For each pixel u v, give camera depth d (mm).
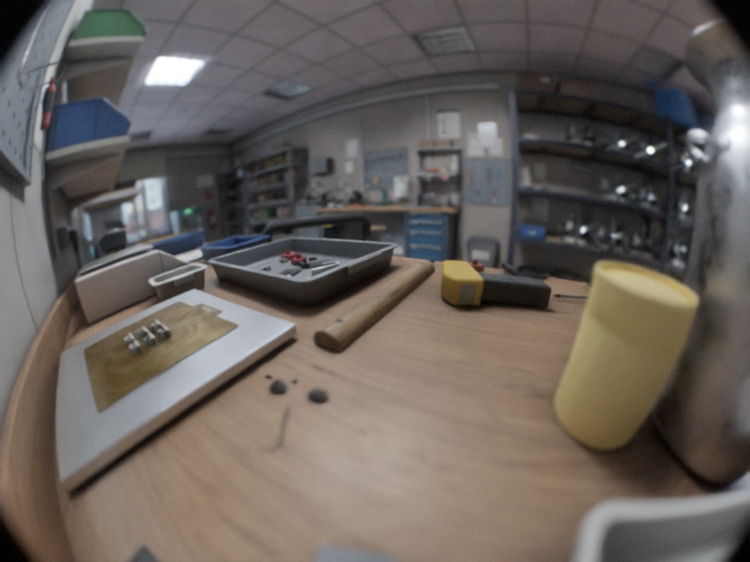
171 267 435
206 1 713
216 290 428
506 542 74
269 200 4383
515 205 2302
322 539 85
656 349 77
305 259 556
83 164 290
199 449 126
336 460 133
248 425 154
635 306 86
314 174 4172
